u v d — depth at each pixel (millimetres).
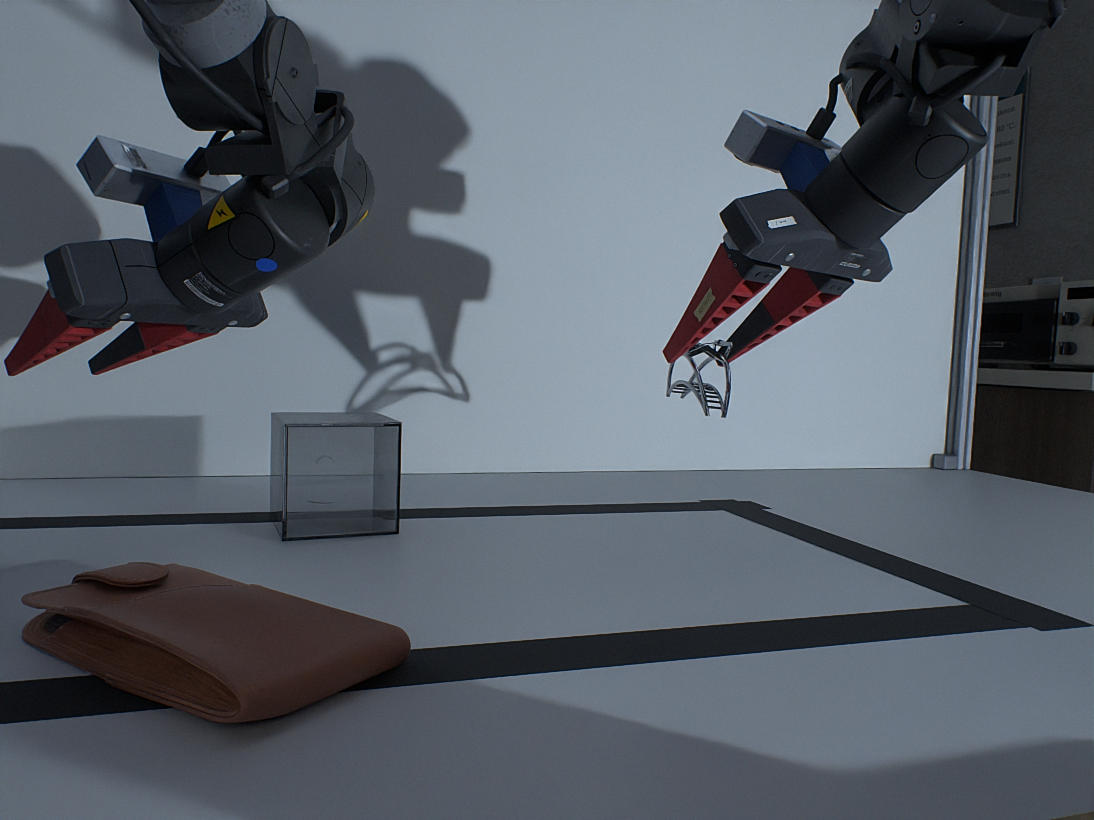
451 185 786
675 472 872
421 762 247
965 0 370
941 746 269
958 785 245
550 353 830
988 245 2278
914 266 957
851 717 289
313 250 442
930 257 962
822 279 525
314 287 756
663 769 248
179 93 397
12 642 330
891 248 945
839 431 943
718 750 261
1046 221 2109
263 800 224
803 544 555
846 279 532
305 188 458
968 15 375
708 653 345
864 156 444
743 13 864
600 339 845
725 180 874
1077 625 400
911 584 465
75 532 516
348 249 762
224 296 457
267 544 503
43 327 467
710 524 610
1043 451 1537
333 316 763
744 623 386
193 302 458
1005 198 2211
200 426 736
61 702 278
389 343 781
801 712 291
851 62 472
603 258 839
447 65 776
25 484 672
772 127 482
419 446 797
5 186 676
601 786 237
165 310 460
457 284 796
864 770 252
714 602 417
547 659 332
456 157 786
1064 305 1535
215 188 500
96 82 690
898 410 966
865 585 459
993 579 482
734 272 488
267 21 390
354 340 771
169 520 558
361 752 252
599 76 822
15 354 495
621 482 792
